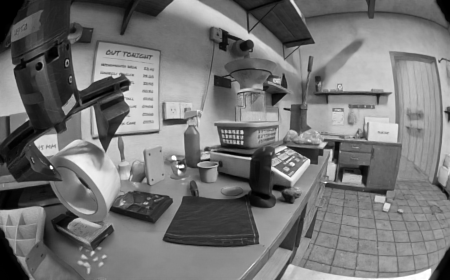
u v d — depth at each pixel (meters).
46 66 0.054
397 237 0.783
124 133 0.646
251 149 0.558
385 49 1.722
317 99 2.685
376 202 1.472
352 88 2.256
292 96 2.392
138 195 0.386
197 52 0.953
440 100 1.088
